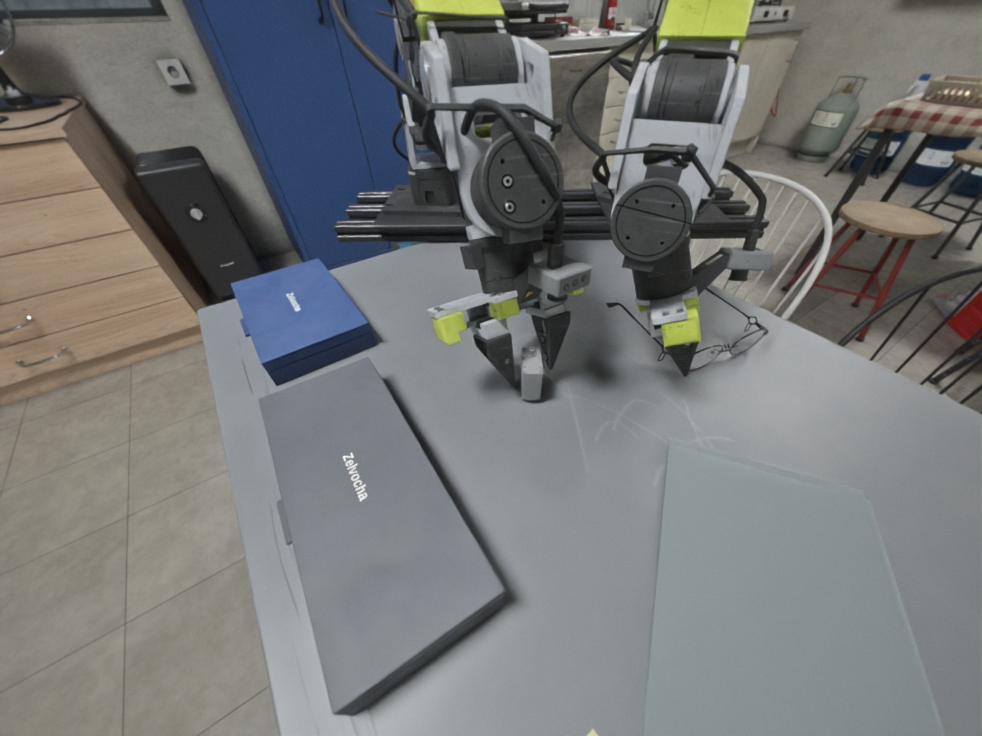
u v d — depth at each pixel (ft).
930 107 4.482
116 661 2.753
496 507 1.016
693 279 1.160
